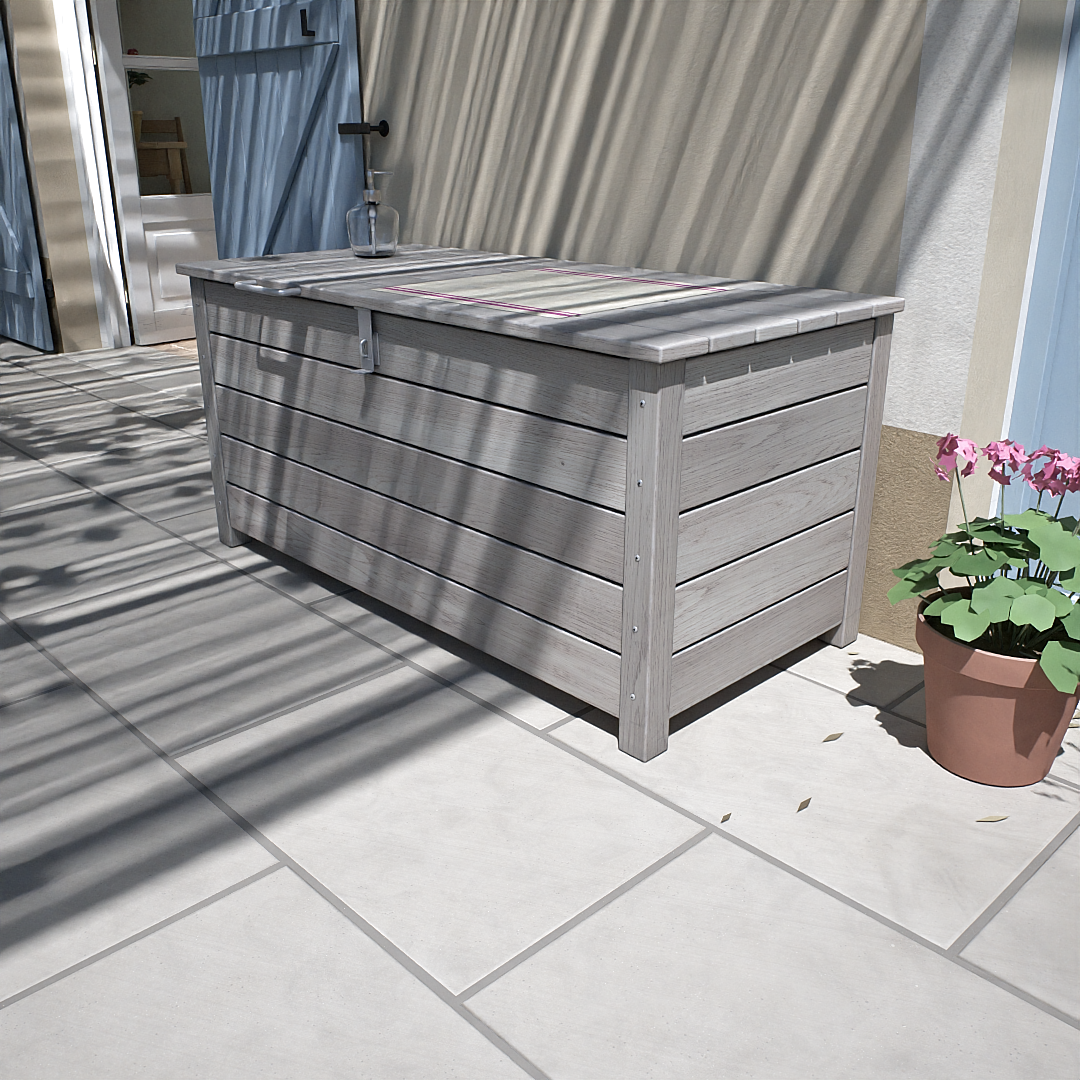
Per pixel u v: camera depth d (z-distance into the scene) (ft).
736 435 4.561
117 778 4.611
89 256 13.422
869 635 5.899
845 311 4.797
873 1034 3.288
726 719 5.059
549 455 4.666
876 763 4.704
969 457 4.238
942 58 4.835
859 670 5.520
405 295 5.245
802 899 3.873
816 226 5.508
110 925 3.754
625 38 6.075
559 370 4.489
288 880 3.978
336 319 5.595
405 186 7.817
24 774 4.638
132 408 10.832
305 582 6.629
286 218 8.721
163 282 13.894
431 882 3.972
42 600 6.370
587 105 6.398
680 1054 3.219
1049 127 5.045
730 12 5.553
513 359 4.679
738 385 4.477
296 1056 3.215
